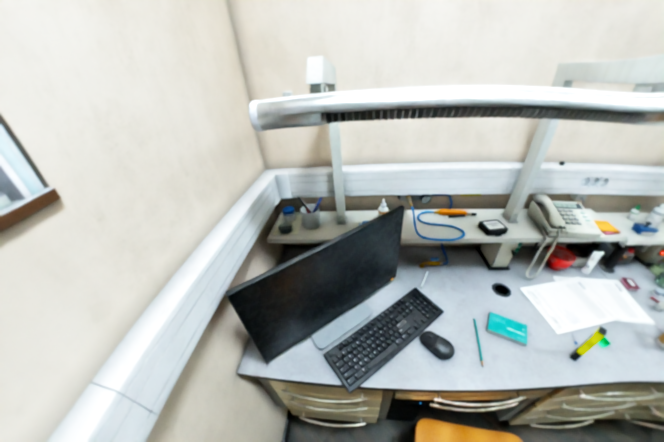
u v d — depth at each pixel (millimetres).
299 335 691
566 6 518
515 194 788
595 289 766
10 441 192
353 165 903
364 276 750
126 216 359
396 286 914
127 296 356
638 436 875
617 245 782
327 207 1036
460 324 747
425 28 621
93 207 304
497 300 803
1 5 187
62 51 240
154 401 330
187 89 494
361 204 1007
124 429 271
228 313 666
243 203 714
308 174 888
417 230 804
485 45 621
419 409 983
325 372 667
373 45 667
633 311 662
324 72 414
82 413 245
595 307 704
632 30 517
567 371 565
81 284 283
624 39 531
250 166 821
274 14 642
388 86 730
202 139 557
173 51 441
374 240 690
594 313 687
